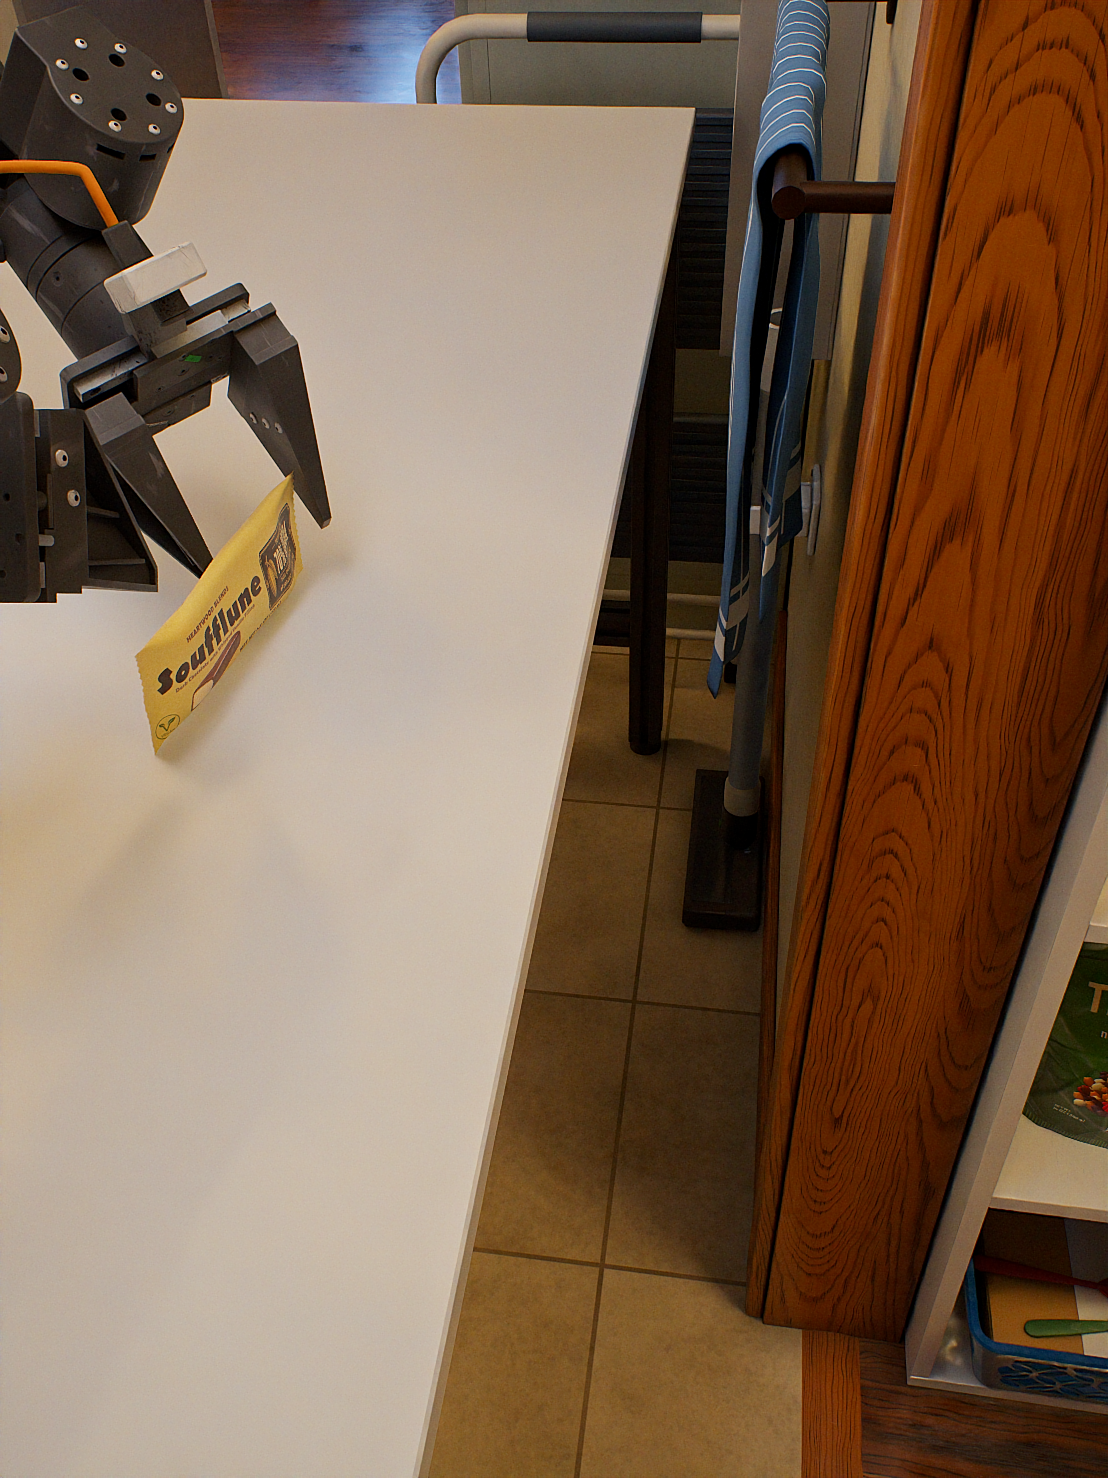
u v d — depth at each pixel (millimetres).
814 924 873
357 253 1074
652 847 1676
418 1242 460
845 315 1145
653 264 1041
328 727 657
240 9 4528
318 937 560
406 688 677
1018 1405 1181
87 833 609
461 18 1356
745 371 764
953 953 865
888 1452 1156
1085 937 789
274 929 564
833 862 836
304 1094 505
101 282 662
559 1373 1211
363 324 981
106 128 604
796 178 645
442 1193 473
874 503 662
